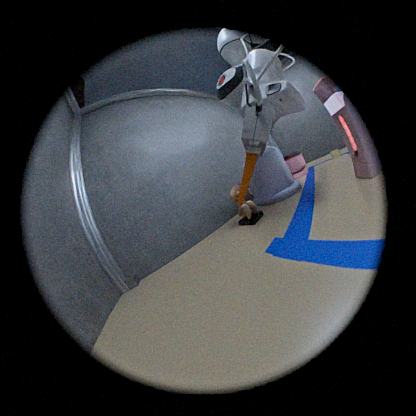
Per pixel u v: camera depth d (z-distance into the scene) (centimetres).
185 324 6.2
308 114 29.7
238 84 10.6
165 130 29.1
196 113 36.4
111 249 18.9
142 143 25.4
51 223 6.1
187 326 5.9
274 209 20.6
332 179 12.4
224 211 33.7
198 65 42.9
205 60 37.7
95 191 18.6
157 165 26.7
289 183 21.6
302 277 5.1
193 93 37.0
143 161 25.1
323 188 12.9
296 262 6.7
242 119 52.5
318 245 6.1
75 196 13.9
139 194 23.8
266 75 6.4
